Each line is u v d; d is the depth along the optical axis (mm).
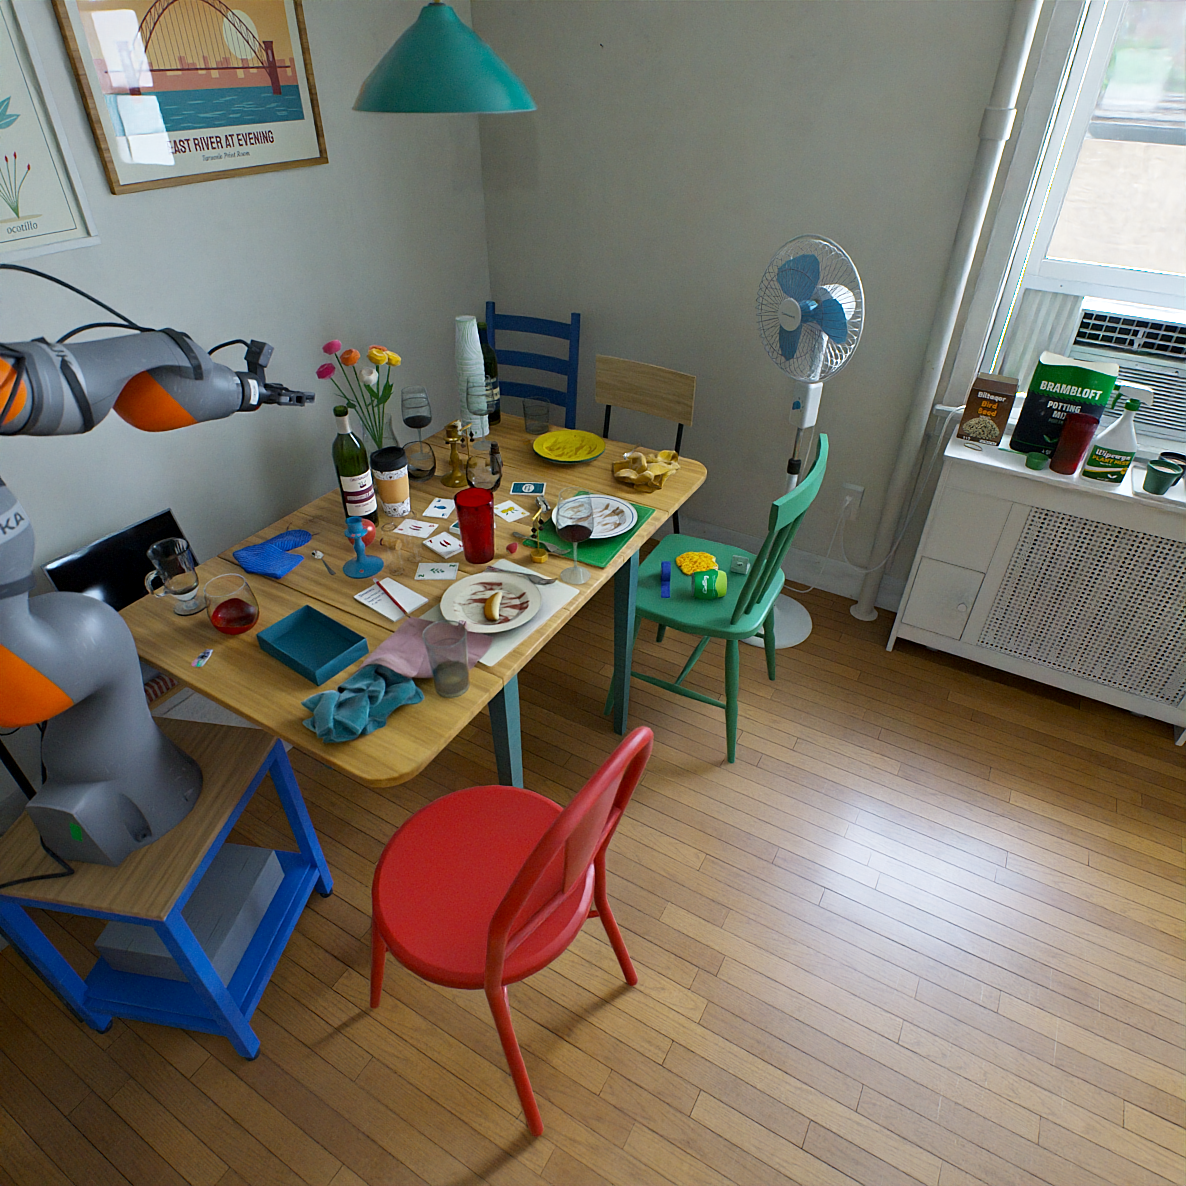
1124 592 2090
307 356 2263
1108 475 1961
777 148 2162
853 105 2013
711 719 2305
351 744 1223
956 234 1979
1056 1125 1421
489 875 1363
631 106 2304
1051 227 2099
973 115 1893
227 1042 1535
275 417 2230
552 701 2363
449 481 1938
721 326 2530
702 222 2381
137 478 1912
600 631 2647
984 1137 1406
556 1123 1426
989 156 1843
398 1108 1443
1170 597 2100
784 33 2005
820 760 2174
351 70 2084
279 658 1379
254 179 1937
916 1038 1554
